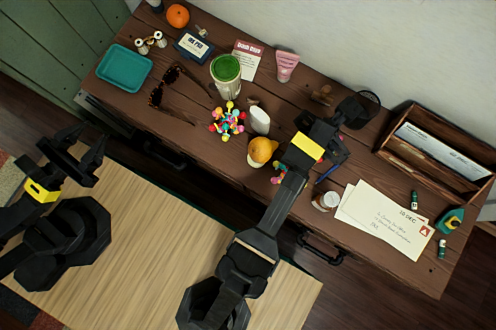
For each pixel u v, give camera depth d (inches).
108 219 39.05
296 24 33.55
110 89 39.08
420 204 36.05
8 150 71.45
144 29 40.52
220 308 26.31
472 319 63.71
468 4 21.77
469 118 31.95
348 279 65.42
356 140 37.77
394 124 34.83
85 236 36.28
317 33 33.01
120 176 40.35
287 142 37.58
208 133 37.89
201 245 38.67
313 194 36.40
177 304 37.49
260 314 37.16
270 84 38.91
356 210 35.82
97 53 52.22
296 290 37.58
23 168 24.17
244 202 68.57
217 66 33.76
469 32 23.58
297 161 25.40
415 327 63.60
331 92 38.61
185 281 37.95
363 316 64.11
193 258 38.41
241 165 37.13
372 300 64.63
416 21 25.22
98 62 39.76
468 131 33.84
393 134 35.61
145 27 40.57
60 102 50.60
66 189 40.16
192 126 38.07
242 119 38.17
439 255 34.58
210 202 68.68
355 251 35.81
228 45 39.93
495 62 24.64
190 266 38.25
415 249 34.96
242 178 36.85
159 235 38.96
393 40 28.27
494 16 21.53
